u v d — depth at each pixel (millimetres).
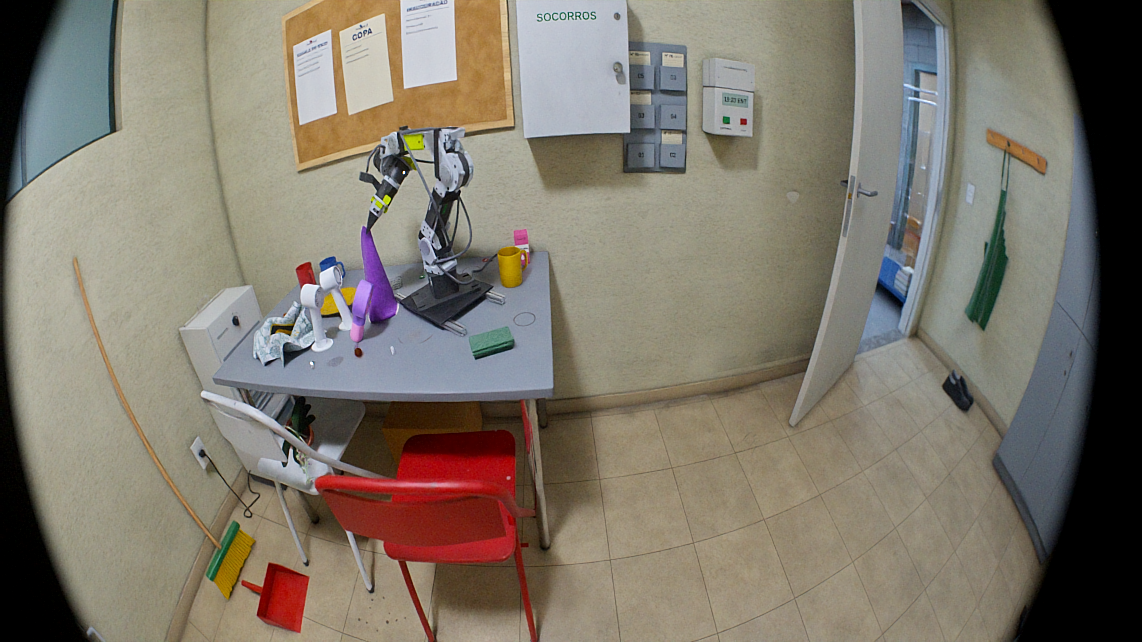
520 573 770
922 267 1502
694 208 1320
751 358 1623
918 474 872
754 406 1551
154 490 564
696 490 1236
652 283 1440
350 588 909
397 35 1021
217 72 951
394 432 1278
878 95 860
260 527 1010
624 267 1410
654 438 1496
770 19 1012
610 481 1335
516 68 1113
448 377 783
